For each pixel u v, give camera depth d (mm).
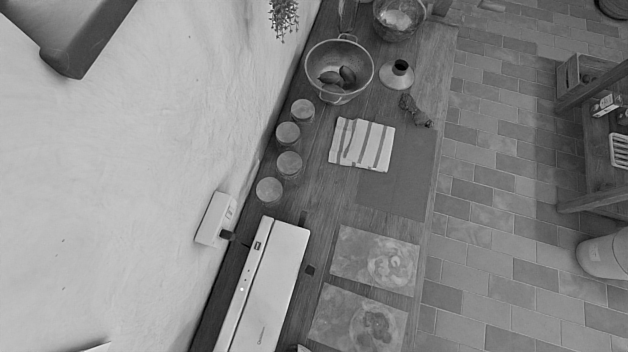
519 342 1567
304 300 817
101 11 242
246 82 644
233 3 486
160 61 349
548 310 1630
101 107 284
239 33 540
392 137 993
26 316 268
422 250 878
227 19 481
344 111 1042
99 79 273
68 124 255
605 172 1760
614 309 1647
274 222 832
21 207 236
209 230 600
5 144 211
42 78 223
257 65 683
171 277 548
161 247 479
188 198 524
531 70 2236
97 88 274
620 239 1520
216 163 604
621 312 1643
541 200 1863
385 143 990
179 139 439
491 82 2182
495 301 1638
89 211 307
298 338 783
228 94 567
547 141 2018
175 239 520
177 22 360
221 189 675
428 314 1601
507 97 2139
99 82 274
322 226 892
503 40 2337
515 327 1594
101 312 374
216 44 468
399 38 1096
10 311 252
